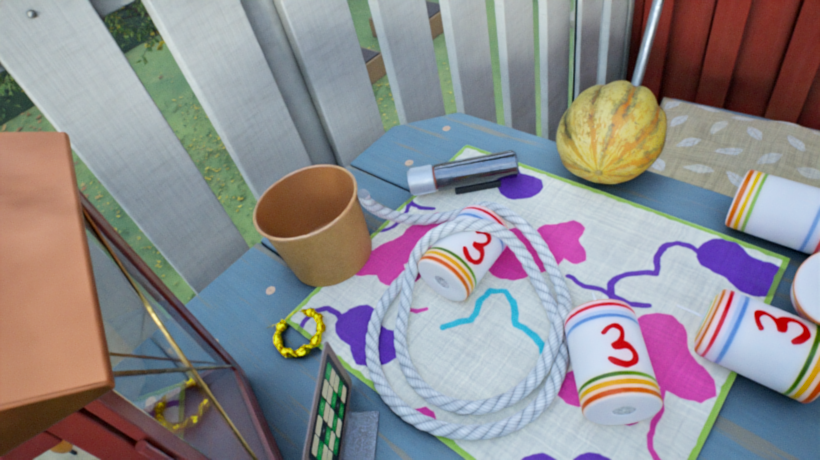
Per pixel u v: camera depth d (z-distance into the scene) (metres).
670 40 1.301
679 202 0.459
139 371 0.206
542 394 0.356
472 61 0.917
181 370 0.262
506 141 0.567
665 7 1.233
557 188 0.501
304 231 0.520
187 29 0.537
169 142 0.574
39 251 0.184
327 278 0.464
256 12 0.607
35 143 0.245
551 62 1.124
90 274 0.181
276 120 0.667
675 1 1.221
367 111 0.779
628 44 1.376
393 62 0.777
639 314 0.391
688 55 1.294
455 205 0.513
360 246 0.466
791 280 0.385
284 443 0.383
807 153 0.748
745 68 1.217
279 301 0.478
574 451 0.336
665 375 0.356
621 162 0.440
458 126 0.603
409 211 0.520
